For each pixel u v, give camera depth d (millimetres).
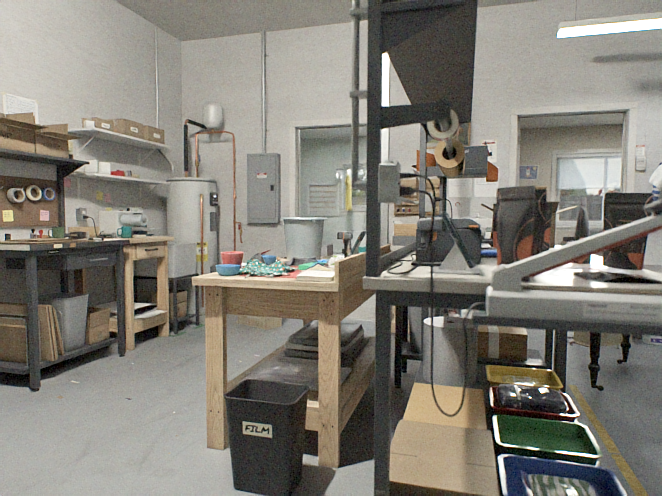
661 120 4073
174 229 4815
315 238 2819
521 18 4331
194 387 2964
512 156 4403
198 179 4798
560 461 1546
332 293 1972
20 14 3400
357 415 2551
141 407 2648
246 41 5084
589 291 1085
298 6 4413
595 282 1223
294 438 1784
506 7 4360
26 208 3450
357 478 1931
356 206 7990
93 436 2294
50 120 3663
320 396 2012
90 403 2702
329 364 1993
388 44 1280
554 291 1098
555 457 1623
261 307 2106
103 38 4177
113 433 2327
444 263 1466
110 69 4266
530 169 7145
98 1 4112
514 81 4376
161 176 5010
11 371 2923
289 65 4966
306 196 8109
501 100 4416
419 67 1727
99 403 2703
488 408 2103
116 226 3985
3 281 3315
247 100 5119
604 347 3931
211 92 5231
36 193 3528
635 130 4117
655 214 1045
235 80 5144
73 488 1852
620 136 6793
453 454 1587
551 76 4289
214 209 4982
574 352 3780
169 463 2044
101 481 1902
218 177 5266
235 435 1812
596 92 4197
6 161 3319
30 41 3482
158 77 4929
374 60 1276
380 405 1344
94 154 4102
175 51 5205
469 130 4488
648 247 4153
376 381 1343
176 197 4783
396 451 1606
